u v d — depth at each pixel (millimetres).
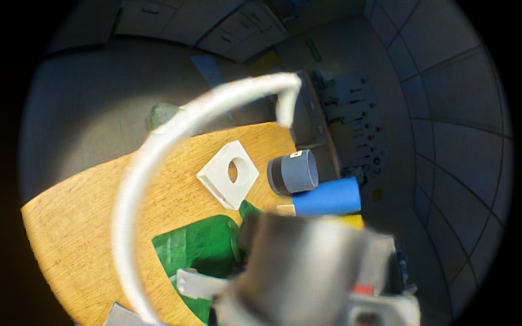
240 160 314
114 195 118
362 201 2312
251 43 1382
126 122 604
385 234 1733
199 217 235
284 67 2139
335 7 1146
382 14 765
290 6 1157
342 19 1420
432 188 1105
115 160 128
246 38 1252
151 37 666
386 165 1920
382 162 1946
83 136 332
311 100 1646
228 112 1513
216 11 708
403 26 580
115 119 532
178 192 212
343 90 1923
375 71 1564
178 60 992
